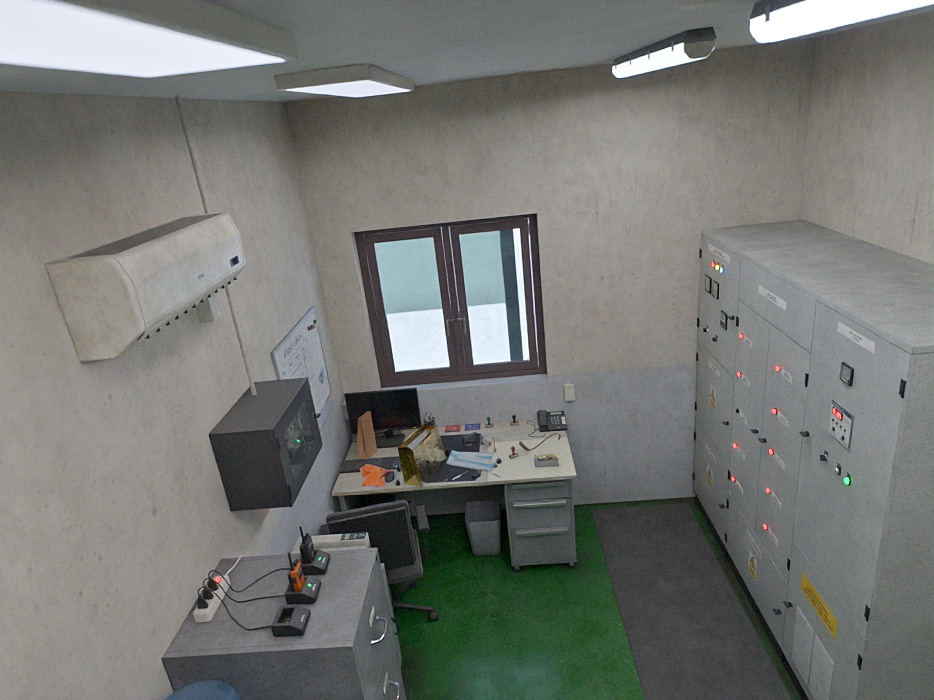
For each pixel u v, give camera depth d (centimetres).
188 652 200.7
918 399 202.3
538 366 443.8
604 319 415.0
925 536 221.4
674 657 334.3
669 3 133.6
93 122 190.0
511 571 409.6
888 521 219.9
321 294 409.0
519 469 384.6
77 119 182.9
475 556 427.1
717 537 413.0
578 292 408.8
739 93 362.1
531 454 399.5
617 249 397.5
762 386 313.7
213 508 241.8
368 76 190.6
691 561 399.7
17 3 52.7
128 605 186.3
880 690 248.4
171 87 194.9
